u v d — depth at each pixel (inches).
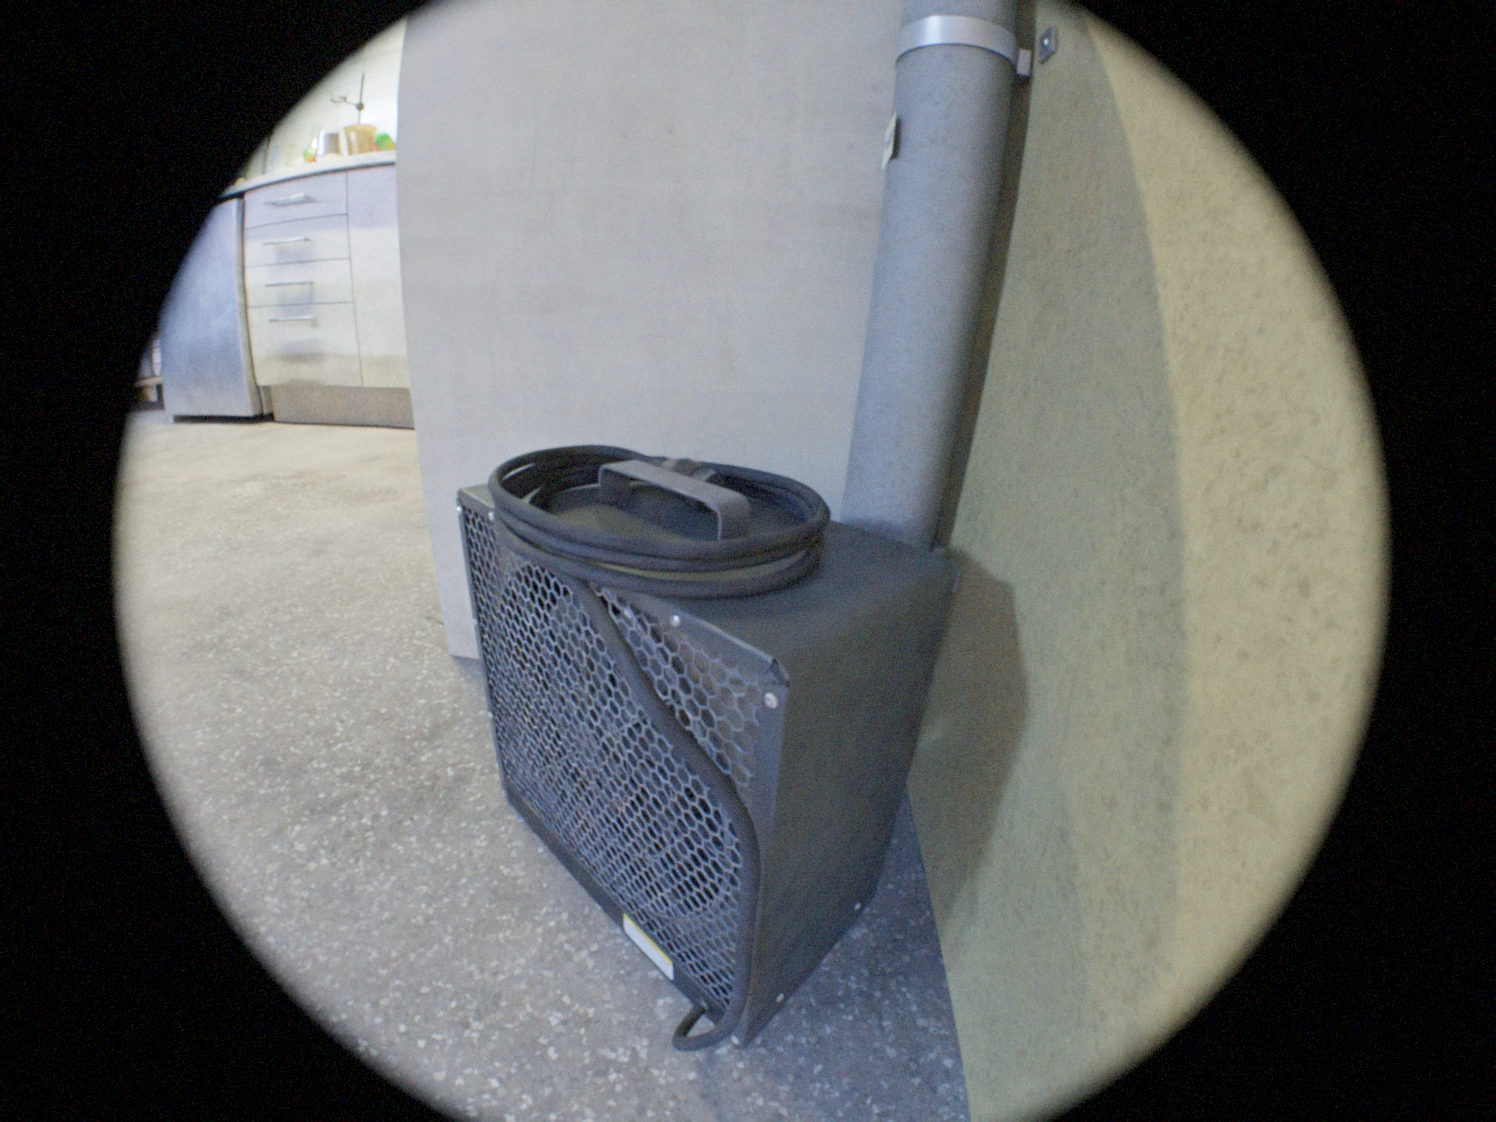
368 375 70.86
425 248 19.94
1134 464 9.23
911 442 17.13
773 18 16.32
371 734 21.52
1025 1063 9.51
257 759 19.23
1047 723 11.41
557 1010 13.04
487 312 20.78
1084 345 11.18
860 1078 12.03
